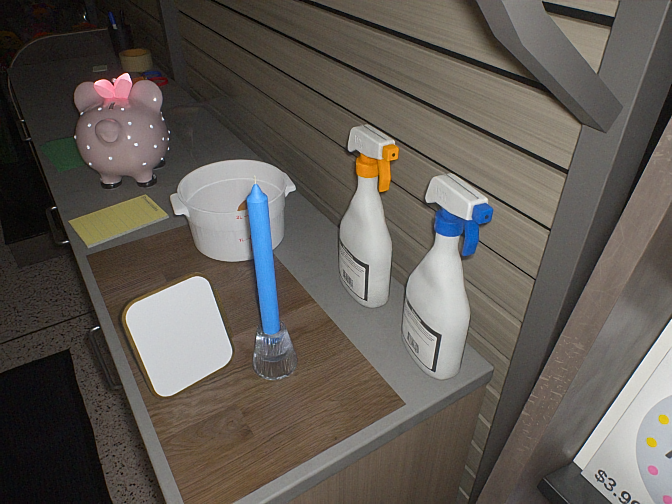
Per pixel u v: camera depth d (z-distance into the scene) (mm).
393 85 755
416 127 741
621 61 425
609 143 457
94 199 1034
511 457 379
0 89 2744
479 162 657
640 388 394
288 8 944
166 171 1129
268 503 549
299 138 1081
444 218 569
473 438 882
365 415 628
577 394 348
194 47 1486
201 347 658
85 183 1085
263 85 1150
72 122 1342
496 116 609
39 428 1517
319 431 611
